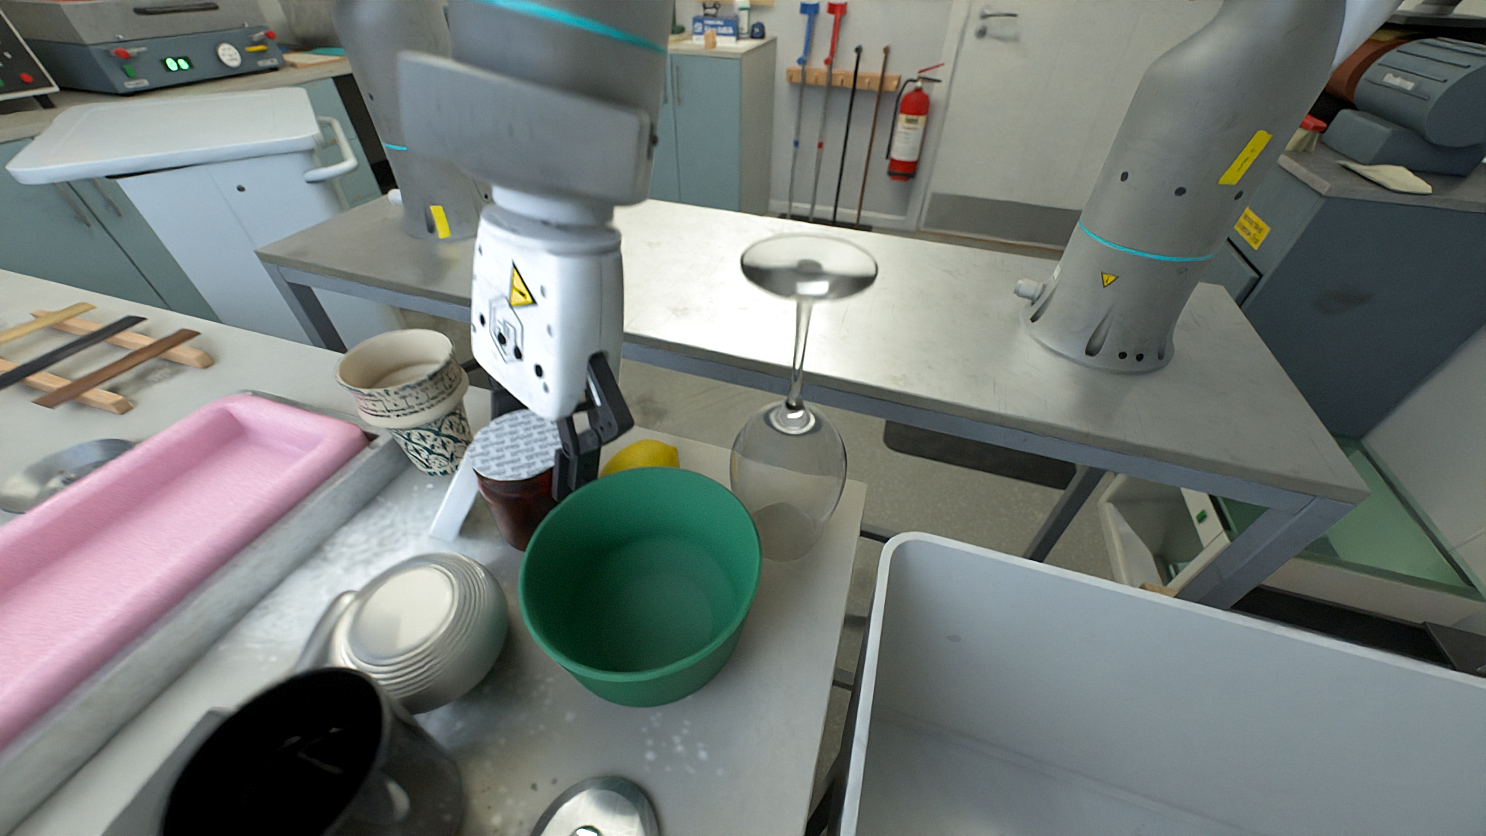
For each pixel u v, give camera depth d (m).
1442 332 1.105
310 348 0.584
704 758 0.298
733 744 0.304
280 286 0.756
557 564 0.326
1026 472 1.640
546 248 0.266
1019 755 0.584
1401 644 0.822
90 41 1.334
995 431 0.518
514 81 0.208
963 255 0.756
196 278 0.937
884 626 0.513
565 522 0.328
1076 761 0.558
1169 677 0.442
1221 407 0.513
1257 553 0.506
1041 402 0.514
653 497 0.360
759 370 0.565
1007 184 2.733
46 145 0.846
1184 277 0.498
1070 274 0.555
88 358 0.562
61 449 0.464
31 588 0.349
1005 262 0.742
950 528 1.479
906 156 2.644
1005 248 2.875
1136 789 0.554
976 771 0.576
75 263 1.322
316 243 0.743
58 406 0.505
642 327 0.599
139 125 0.944
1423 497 1.135
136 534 0.382
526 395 0.308
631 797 0.278
